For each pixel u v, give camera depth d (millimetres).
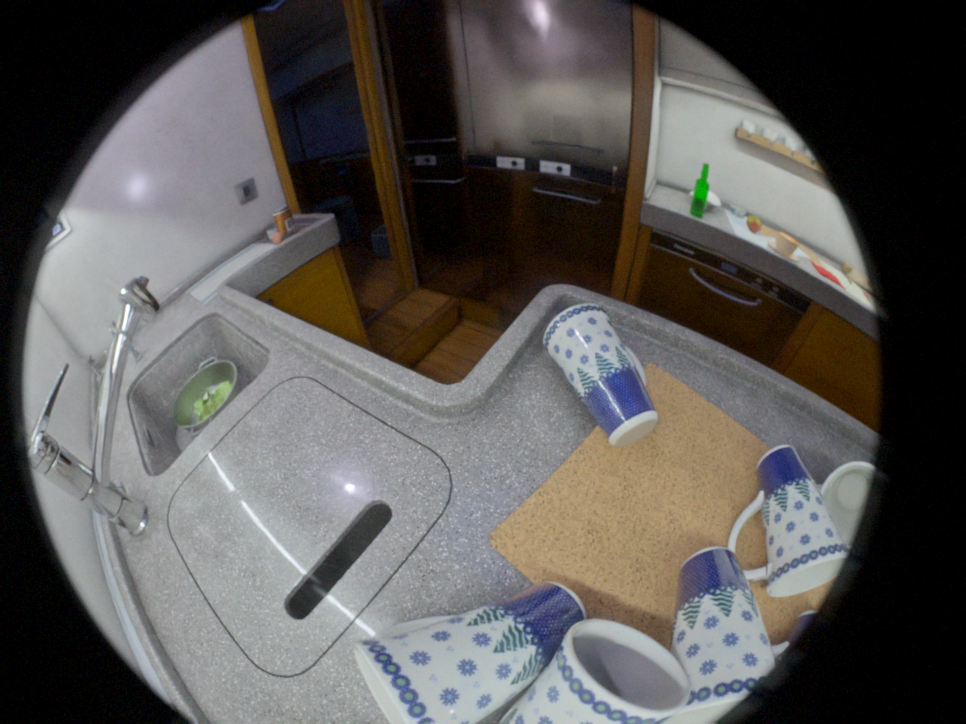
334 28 1284
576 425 370
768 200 860
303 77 1827
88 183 385
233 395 634
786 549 159
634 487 305
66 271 437
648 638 150
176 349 633
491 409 398
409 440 380
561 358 377
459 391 382
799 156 570
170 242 730
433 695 116
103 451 248
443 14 657
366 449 377
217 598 248
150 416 582
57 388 195
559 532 287
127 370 581
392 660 132
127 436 422
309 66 1708
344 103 2205
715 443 319
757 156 759
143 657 160
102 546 249
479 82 868
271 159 890
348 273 2217
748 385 369
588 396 338
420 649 145
